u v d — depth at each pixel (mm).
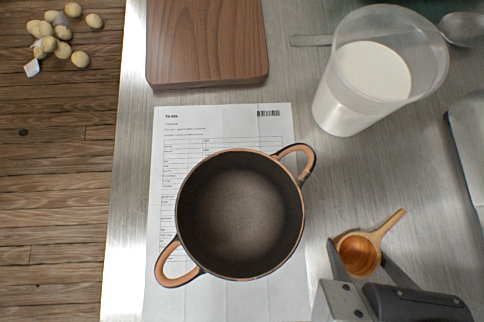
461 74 425
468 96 369
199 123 407
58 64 1494
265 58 415
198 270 255
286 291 343
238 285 345
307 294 342
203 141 399
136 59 440
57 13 1523
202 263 271
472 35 441
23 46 1529
